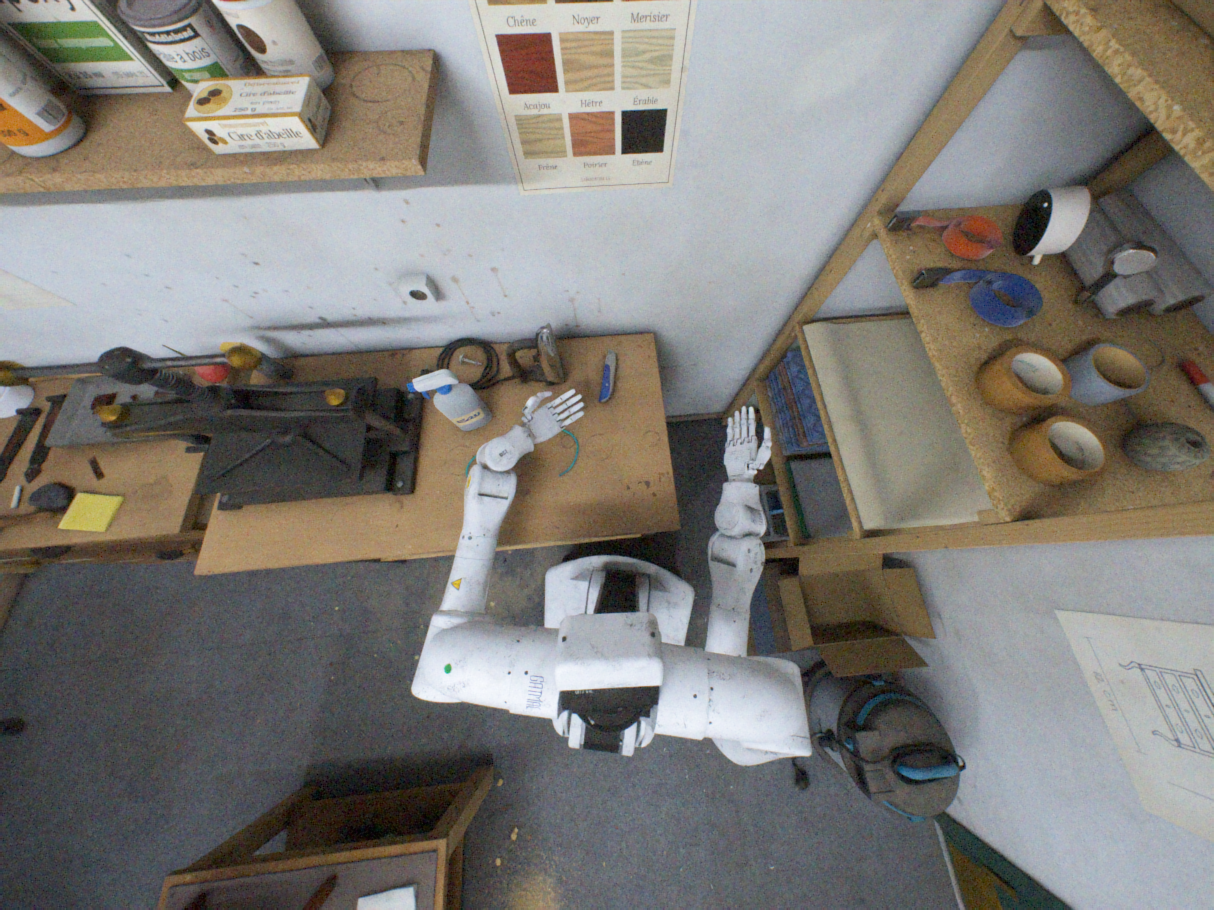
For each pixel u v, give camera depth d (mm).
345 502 988
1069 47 597
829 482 1295
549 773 1468
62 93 472
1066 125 713
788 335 1213
